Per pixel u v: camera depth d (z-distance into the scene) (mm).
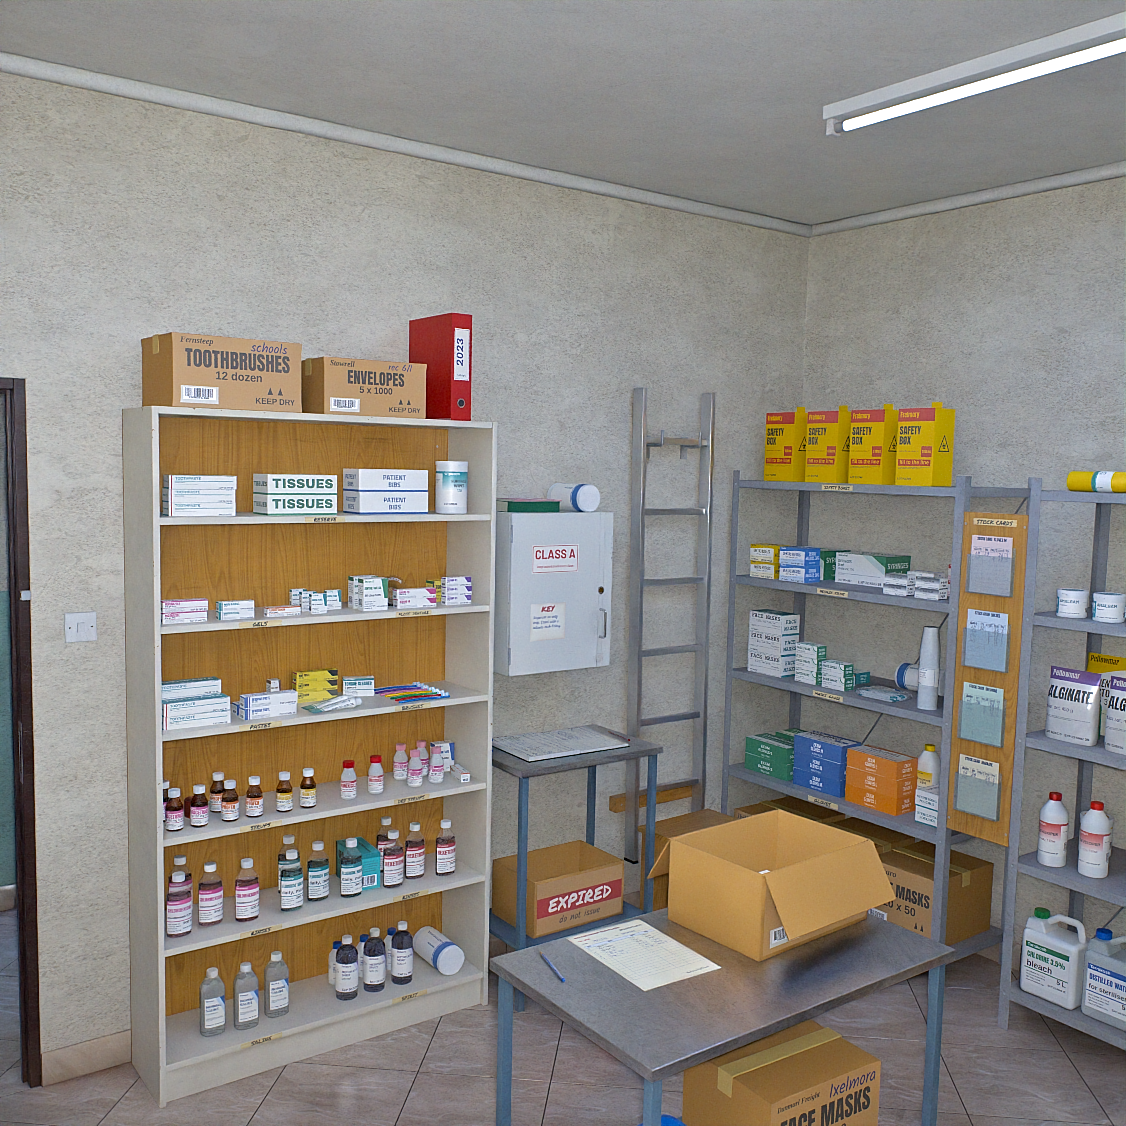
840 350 4740
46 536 3138
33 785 3176
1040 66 2697
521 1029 3648
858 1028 3704
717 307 4571
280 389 3197
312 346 3554
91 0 2591
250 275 3415
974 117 3297
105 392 3197
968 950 4029
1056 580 3994
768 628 4593
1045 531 4021
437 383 3576
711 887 2567
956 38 2701
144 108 3191
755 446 4773
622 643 4430
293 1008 3508
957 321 4280
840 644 4799
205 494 3151
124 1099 3201
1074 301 3902
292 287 3497
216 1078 3273
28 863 3187
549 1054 3497
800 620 4947
